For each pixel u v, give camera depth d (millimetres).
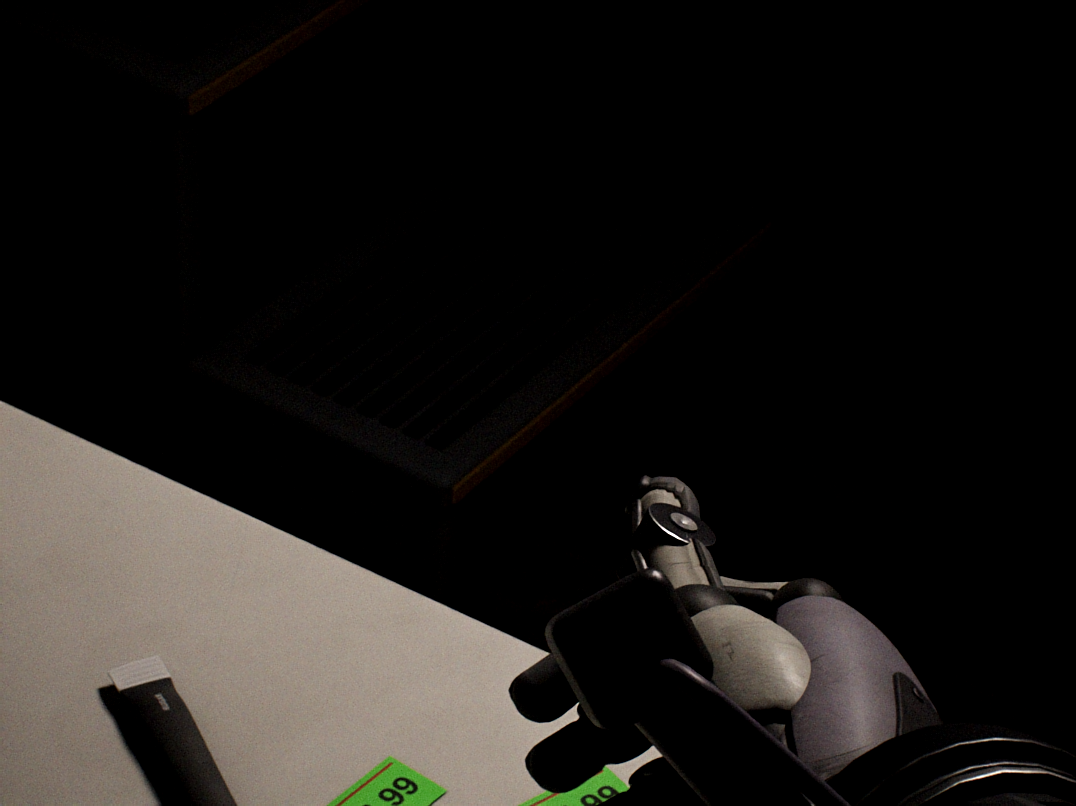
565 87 2498
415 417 1910
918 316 2394
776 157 2418
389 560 1930
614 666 435
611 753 631
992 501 2221
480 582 2127
